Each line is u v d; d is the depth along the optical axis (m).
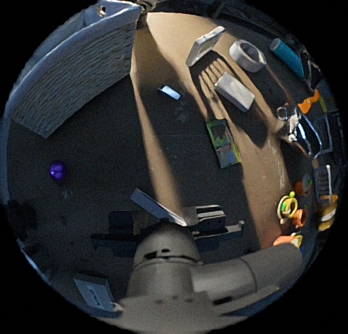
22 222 0.179
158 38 0.376
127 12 0.147
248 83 0.406
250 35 0.460
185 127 0.355
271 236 0.366
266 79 0.426
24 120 0.176
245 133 0.381
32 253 0.181
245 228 0.354
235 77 0.399
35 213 0.268
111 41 0.199
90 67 0.228
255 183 0.371
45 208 0.280
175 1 1.094
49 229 0.274
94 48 0.186
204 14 1.424
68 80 0.207
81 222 0.295
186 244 0.124
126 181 0.322
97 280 0.262
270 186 0.379
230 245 0.343
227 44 0.418
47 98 0.200
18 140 0.277
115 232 0.174
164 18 0.394
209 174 0.353
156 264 0.093
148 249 0.115
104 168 0.318
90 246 0.291
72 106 0.281
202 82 0.377
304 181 0.344
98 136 0.322
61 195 0.293
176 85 0.364
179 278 0.078
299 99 0.457
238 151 0.371
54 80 0.176
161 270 0.085
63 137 0.307
